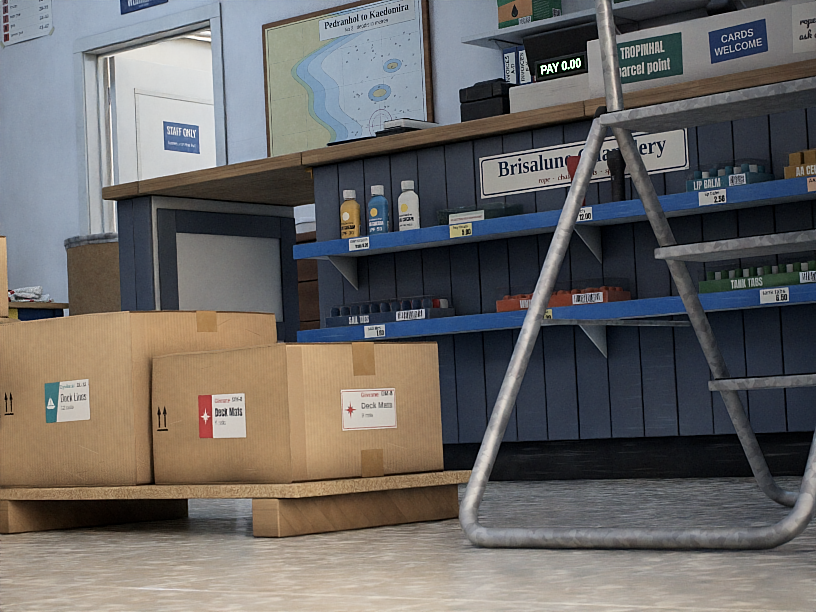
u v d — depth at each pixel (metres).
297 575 2.103
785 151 4.155
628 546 2.242
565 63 4.752
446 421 4.791
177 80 9.622
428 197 4.840
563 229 2.646
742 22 4.228
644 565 2.016
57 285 9.302
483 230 4.522
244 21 8.442
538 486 4.271
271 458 2.892
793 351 4.136
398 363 3.034
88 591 2.024
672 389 4.341
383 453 2.994
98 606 1.844
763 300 4.012
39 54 9.419
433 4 7.705
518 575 1.968
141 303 5.575
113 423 3.147
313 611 1.695
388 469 3.001
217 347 3.271
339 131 8.016
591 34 4.730
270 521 2.826
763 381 2.780
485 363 4.710
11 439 3.332
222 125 8.509
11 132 9.563
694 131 4.312
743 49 4.225
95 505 3.431
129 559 2.497
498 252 4.687
